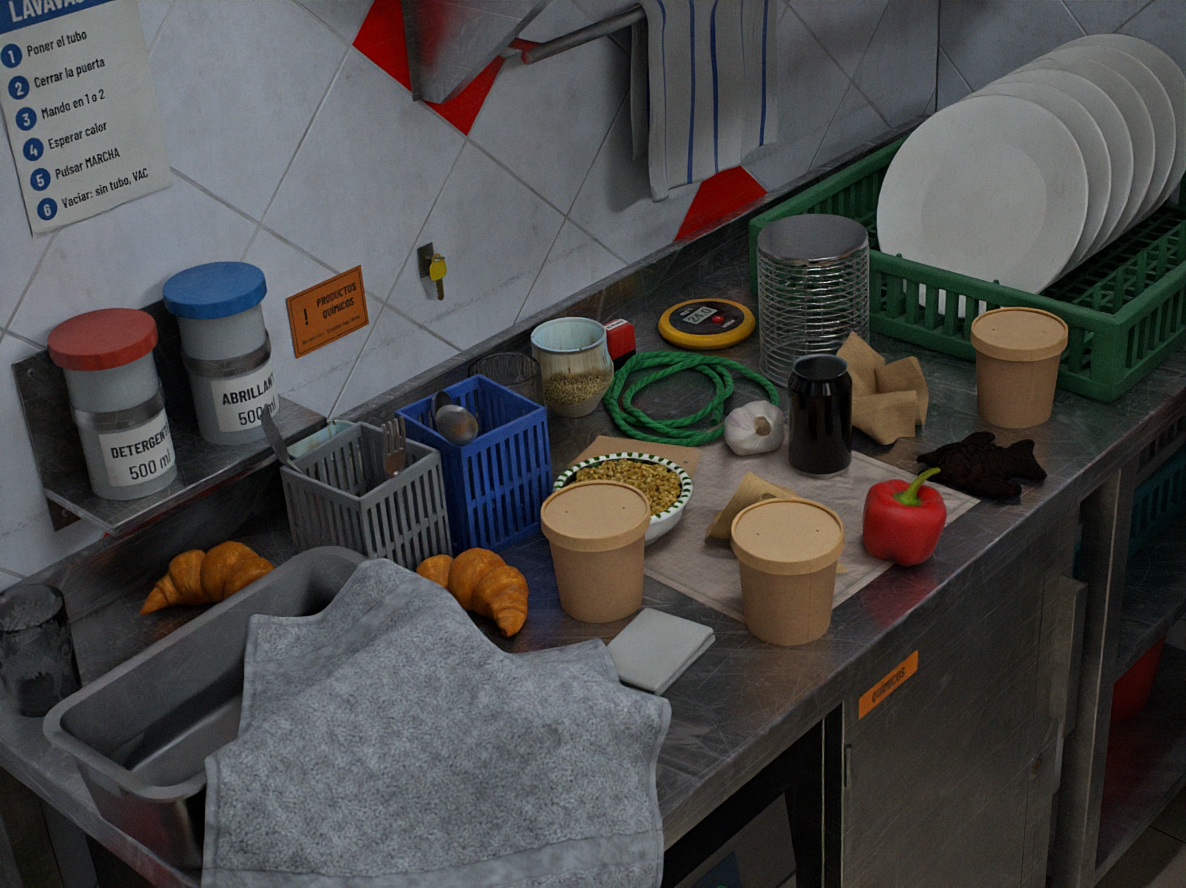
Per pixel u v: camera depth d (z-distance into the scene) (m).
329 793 1.386
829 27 2.371
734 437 1.865
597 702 1.389
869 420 1.894
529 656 1.600
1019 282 2.070
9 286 1.574
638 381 2.042
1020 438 1.896
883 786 1.799
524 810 1.370
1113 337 1.907
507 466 1.835
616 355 2.064
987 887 2.089
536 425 1.742
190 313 1.631
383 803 1.395
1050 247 2.053
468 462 1.718
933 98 2.618
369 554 1.644
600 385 1.968
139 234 1.658
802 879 1.835
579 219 2.114
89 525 1.717
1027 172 2.087
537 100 1.999
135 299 1.677
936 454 1.858
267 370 1.698
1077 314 1.925
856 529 1.762
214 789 1.341
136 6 1.580
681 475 1.774
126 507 1.619
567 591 1.650
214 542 1.811
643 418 1.954
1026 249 2.078
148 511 1.616
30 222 1.567
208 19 1.643
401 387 1.958
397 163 1.871
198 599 1.709
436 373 1.982
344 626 1.565
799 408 1.812
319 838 1.364
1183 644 2.725
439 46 1.808
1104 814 2.365
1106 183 2.061
